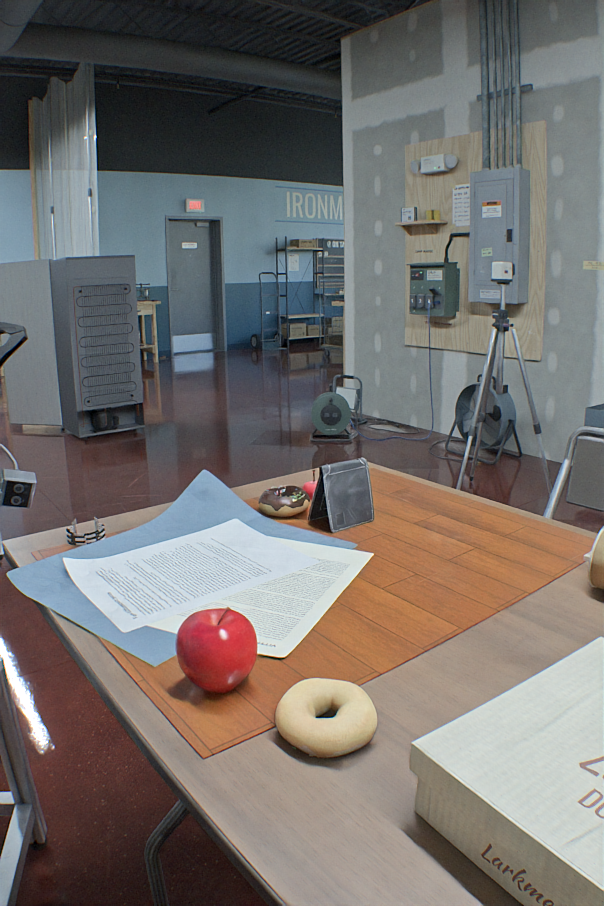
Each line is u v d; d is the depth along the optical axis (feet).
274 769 1.652
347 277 17.502
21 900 3.534
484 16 11.964
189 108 30.190
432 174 14.325
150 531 3.307
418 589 2.644
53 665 6.266
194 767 1.658
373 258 16.541
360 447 14.460
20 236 26.945
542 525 3.272
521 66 11.850
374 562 2.914
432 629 2.330
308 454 13.973
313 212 35.781
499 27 11.754
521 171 12.055
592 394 12.100
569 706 1.510
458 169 13.688
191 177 31.102
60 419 16.545
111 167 28.648
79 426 15.987
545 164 11.917
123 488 11.898
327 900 1.233
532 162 12.125
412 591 2.629
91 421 16.148
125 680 2.056
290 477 4.210
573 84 11.029
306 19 22.578
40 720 5.394
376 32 14.845
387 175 15.575
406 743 1.738
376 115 15.462
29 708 5.554
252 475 12.569
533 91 11.775
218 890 3.716
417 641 2.255
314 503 3.366
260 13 21.722
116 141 28.488
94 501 11.202
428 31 13.546
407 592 2.622
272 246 34.688
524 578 2.696
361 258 16.912
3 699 3.627
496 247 12.804
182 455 14.075
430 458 13.489
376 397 17.369
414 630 2.329
